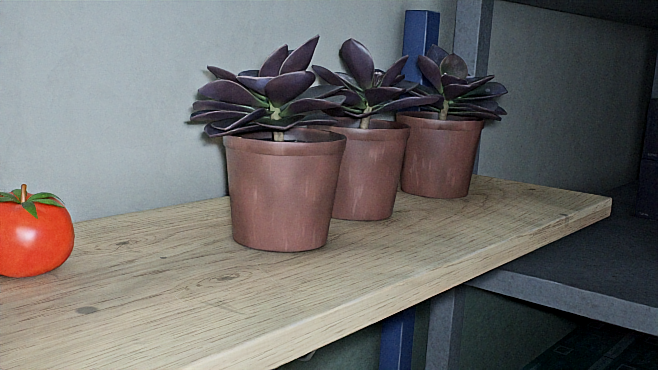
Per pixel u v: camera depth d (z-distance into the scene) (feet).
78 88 1.729
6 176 1.623
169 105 1.951
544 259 3.112
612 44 4.696
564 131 4.272
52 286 1.301
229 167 1.609
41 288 1.288
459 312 3.142
